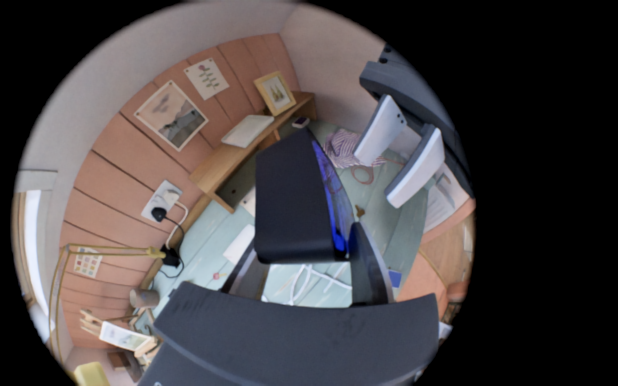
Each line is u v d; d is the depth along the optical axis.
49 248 0.134
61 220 0.181
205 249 0.507
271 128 0.380
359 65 0.155
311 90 0.468
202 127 0.392
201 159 0.466
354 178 0.365
